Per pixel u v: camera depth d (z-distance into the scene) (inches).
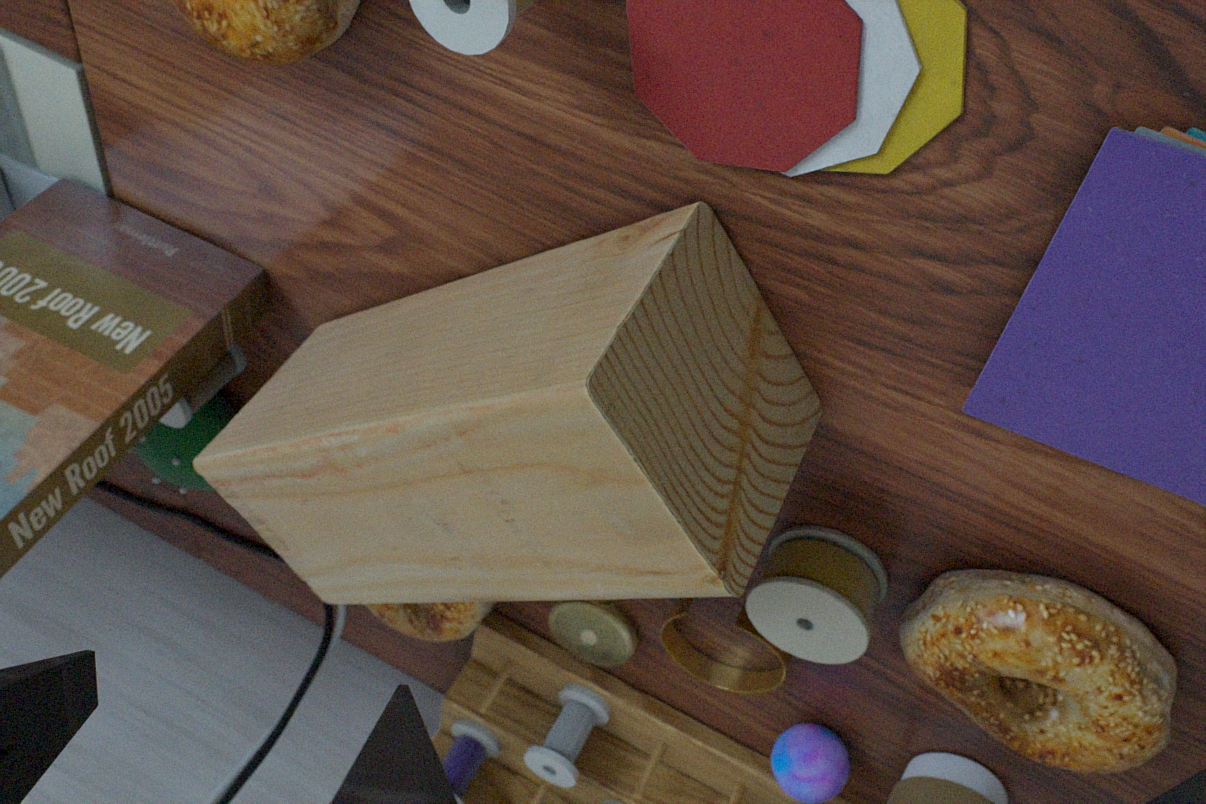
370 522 14.47
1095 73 9.81
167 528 27.33
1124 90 9.80
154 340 16.26
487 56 12.75
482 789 22.95
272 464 14.52
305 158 15.43
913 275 12.15
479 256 15.17
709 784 22.20
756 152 11.71
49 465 14.55
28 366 15.55
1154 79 9.62
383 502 13.91
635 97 12.21
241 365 19.88
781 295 13.20
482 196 14.35
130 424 15.84
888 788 20.01
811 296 13.00
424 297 15.67
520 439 11.56
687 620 19.19
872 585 15.50
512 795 22.98
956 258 11.75
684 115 11.80
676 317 11.81
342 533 15.09
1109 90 9.86
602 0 11.56
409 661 26.10
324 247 16.62
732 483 12.21
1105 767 14.61
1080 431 11.89
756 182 12.25
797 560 15.46
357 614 25.59
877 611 16.56
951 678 14.64
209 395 19.38
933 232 11.66
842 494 15.13
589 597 13.29
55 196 17.88
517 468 11.98
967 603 14.09
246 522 24.89
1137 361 10.99
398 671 27.66
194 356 16.74
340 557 15.67
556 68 12.43
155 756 25.23
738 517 12.19
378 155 14.71
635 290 11.57
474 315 13.83
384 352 14.70
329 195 15.74
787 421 13.33
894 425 13.81
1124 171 9.74
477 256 15.19
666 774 22.26
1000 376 11.87
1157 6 9.22
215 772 25.23
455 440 12.14
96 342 16.05
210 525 25.76
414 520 13.89
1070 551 13.92
